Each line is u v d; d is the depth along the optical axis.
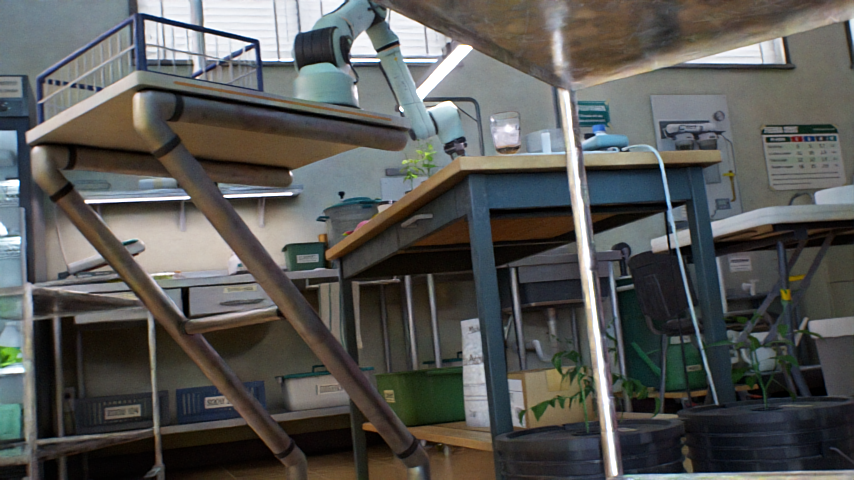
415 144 5.322
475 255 1.794
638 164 1.892
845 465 1.530
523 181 1.848
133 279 2.006
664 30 0.993
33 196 4.090
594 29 0.968
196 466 4.654
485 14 0.894
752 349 1.742
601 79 1.149
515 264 4.706
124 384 4.635
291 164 2.349
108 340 4.647
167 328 2.063
